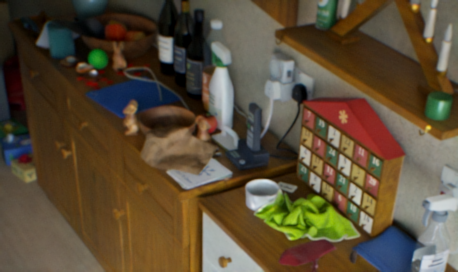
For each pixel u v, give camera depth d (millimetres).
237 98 2555
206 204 2052
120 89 2553
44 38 2721
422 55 1652
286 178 2190
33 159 3588
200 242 2249
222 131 2323
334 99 1999
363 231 2007
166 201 2238
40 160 3248
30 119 3165
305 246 1916
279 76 2194
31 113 3131
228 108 2346
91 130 2595
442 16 1698
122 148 2390
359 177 1955
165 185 2143
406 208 2001
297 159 2281
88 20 2797
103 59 2646
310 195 2055
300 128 2298
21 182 3535
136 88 2568
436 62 1643
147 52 2824
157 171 2171
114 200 2601
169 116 2362
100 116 2411
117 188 2541
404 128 1914
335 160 2019
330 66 1755
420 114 1578
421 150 1886
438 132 1530
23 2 4149
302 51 1827
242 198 2089
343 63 1758
